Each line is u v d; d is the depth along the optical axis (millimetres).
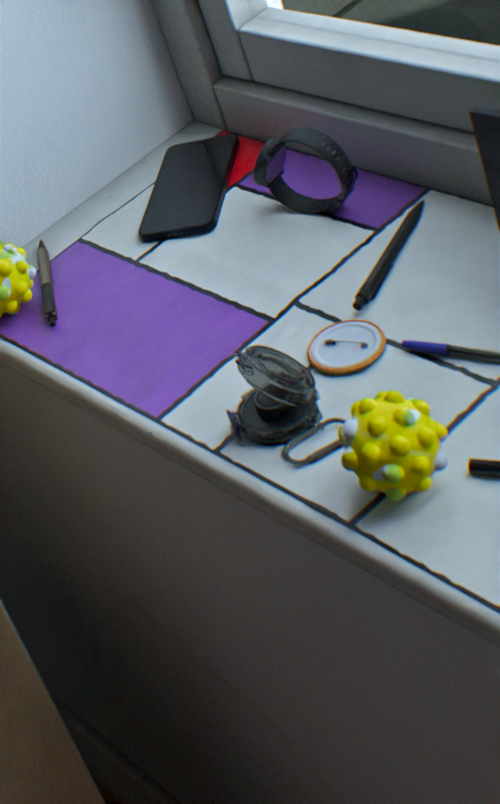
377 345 1049
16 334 1233
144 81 1403
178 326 1162
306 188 1268
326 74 1260
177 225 1272
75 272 1281
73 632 1651
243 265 1201
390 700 1065
